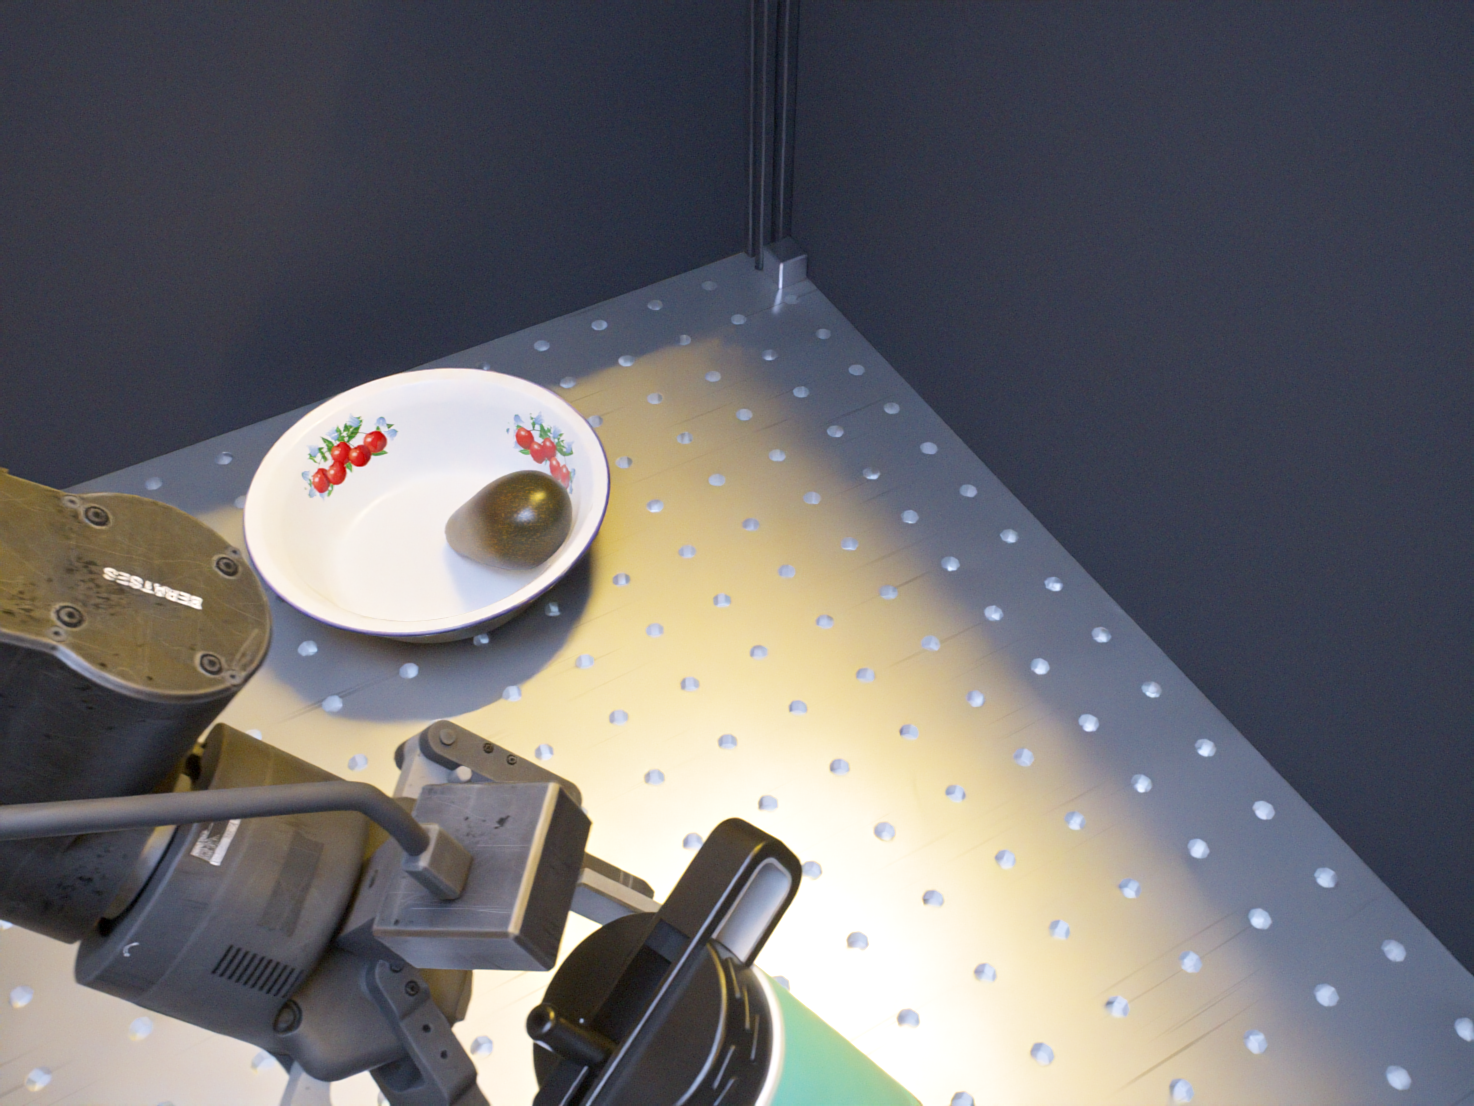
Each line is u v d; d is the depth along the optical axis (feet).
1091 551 2.929
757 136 3.375
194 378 3.110
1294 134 2.006
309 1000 1.174
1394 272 1.943
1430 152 1.818
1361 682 2.335
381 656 2.830
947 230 2.944
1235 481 2.422
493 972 2.381
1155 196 2.320
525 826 1.061
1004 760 2.665
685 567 2.989
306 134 2.835
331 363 3.277
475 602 2.919
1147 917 2.450
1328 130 1.950
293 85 2.748
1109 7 2.245
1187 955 2.424
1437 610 2.119
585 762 2.661
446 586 2.948
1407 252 1.911
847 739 2.696
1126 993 2.358
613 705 2.749
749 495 3.132
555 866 1.065
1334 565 2.282
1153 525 2.692
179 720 0.960
